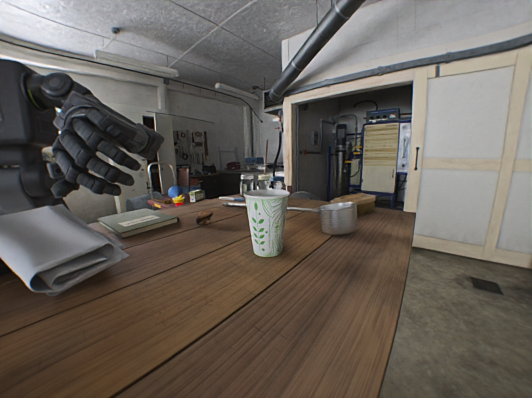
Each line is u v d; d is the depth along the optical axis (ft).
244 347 0.543
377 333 0.564
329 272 0.925
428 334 3.313
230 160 18.125
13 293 0.709
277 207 1.020
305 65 7.249
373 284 0.812
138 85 11.501
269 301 0.741
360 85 7.390
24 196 1.794
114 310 0.670
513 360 2.605
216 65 11.589
